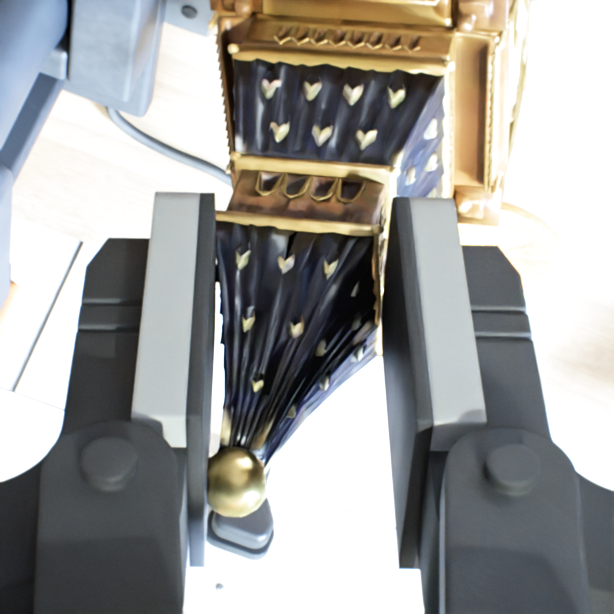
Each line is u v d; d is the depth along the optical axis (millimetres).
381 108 180
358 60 184
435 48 187
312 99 182
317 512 838
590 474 883
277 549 783
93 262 157
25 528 129
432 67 183
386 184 175
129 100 724
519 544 124
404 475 146
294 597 810
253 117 182
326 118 181
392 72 183
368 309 172
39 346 857
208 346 148
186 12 676
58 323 866
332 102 182
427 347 143
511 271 158
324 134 178
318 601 811
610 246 734
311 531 831
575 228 731
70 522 124
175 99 739
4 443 823
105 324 150
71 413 140
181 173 789
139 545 122
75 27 633
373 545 834
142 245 159
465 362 142
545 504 127
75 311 872
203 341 142
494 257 160
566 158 690
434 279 151
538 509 127
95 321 150
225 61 199
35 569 126
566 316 795
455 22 190
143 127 766
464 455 131
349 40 189
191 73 718
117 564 121
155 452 130
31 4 610
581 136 675
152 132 767
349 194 175
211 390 162
